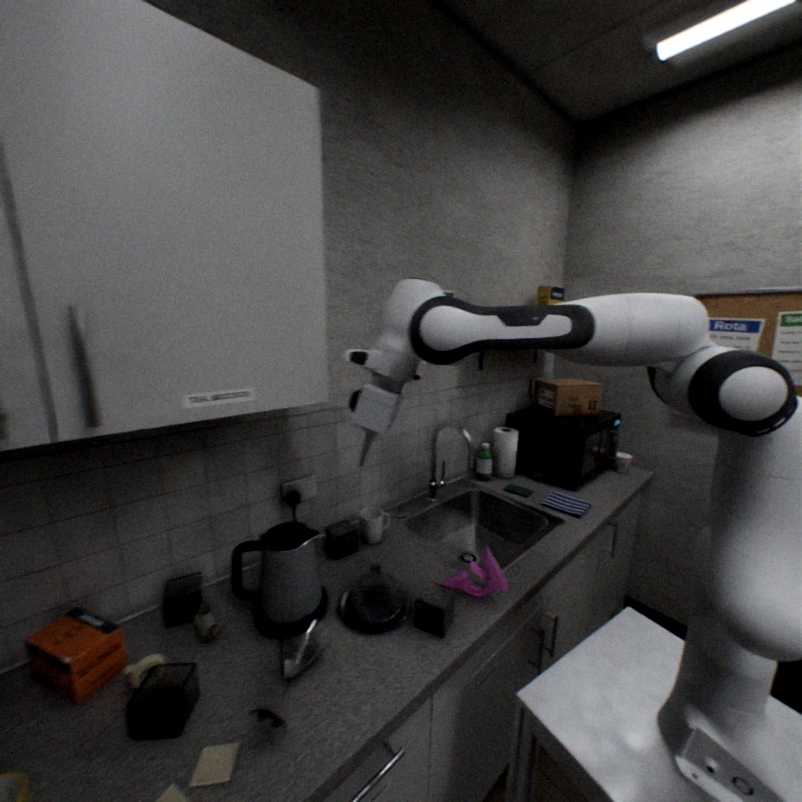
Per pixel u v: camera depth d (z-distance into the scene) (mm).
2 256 455
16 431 489
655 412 1851
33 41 443
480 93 1416
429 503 1478
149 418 589
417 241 1324
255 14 865
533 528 1428
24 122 449
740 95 1484
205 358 630
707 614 604
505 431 1719
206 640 830
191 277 596
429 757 872
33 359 488
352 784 689
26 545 742
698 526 1776
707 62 1463
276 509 1110
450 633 860
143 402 580
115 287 533
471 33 1332
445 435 1609
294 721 664
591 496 1568
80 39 469
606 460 1830
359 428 1275
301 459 1140
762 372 427
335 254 1111
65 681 685
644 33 1325
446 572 1071
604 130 1861
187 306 599
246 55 596
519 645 1125
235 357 663
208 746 620
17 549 733
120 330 545
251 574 1049
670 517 1860
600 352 517
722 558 528
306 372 764
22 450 720
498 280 1698
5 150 443
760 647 470
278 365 720
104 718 664
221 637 838
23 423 492
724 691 560
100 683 717
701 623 601
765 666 542
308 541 859
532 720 688
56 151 471
